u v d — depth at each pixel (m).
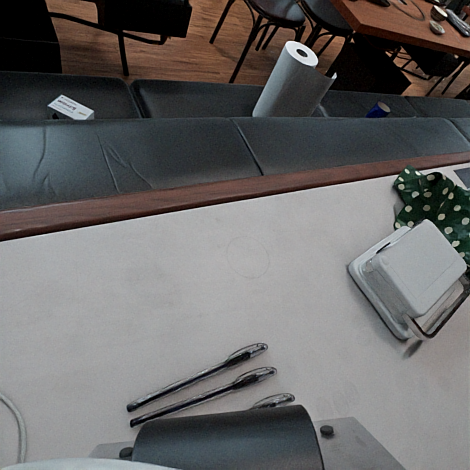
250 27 2.559
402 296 0.390
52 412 0.248
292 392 0.330
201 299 0.341
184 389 0.292
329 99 1.525
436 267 0.432
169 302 0.326
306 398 0.333
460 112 2.159
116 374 0.277
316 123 0.690
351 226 0.495
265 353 0.340
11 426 0.234
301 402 0.329
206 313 0.336
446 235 0.528
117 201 0.355
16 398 0.243
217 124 0.563
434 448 0.363
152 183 0.448
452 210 0.531
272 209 0.446
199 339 0.320
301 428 0.108
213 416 0.118
